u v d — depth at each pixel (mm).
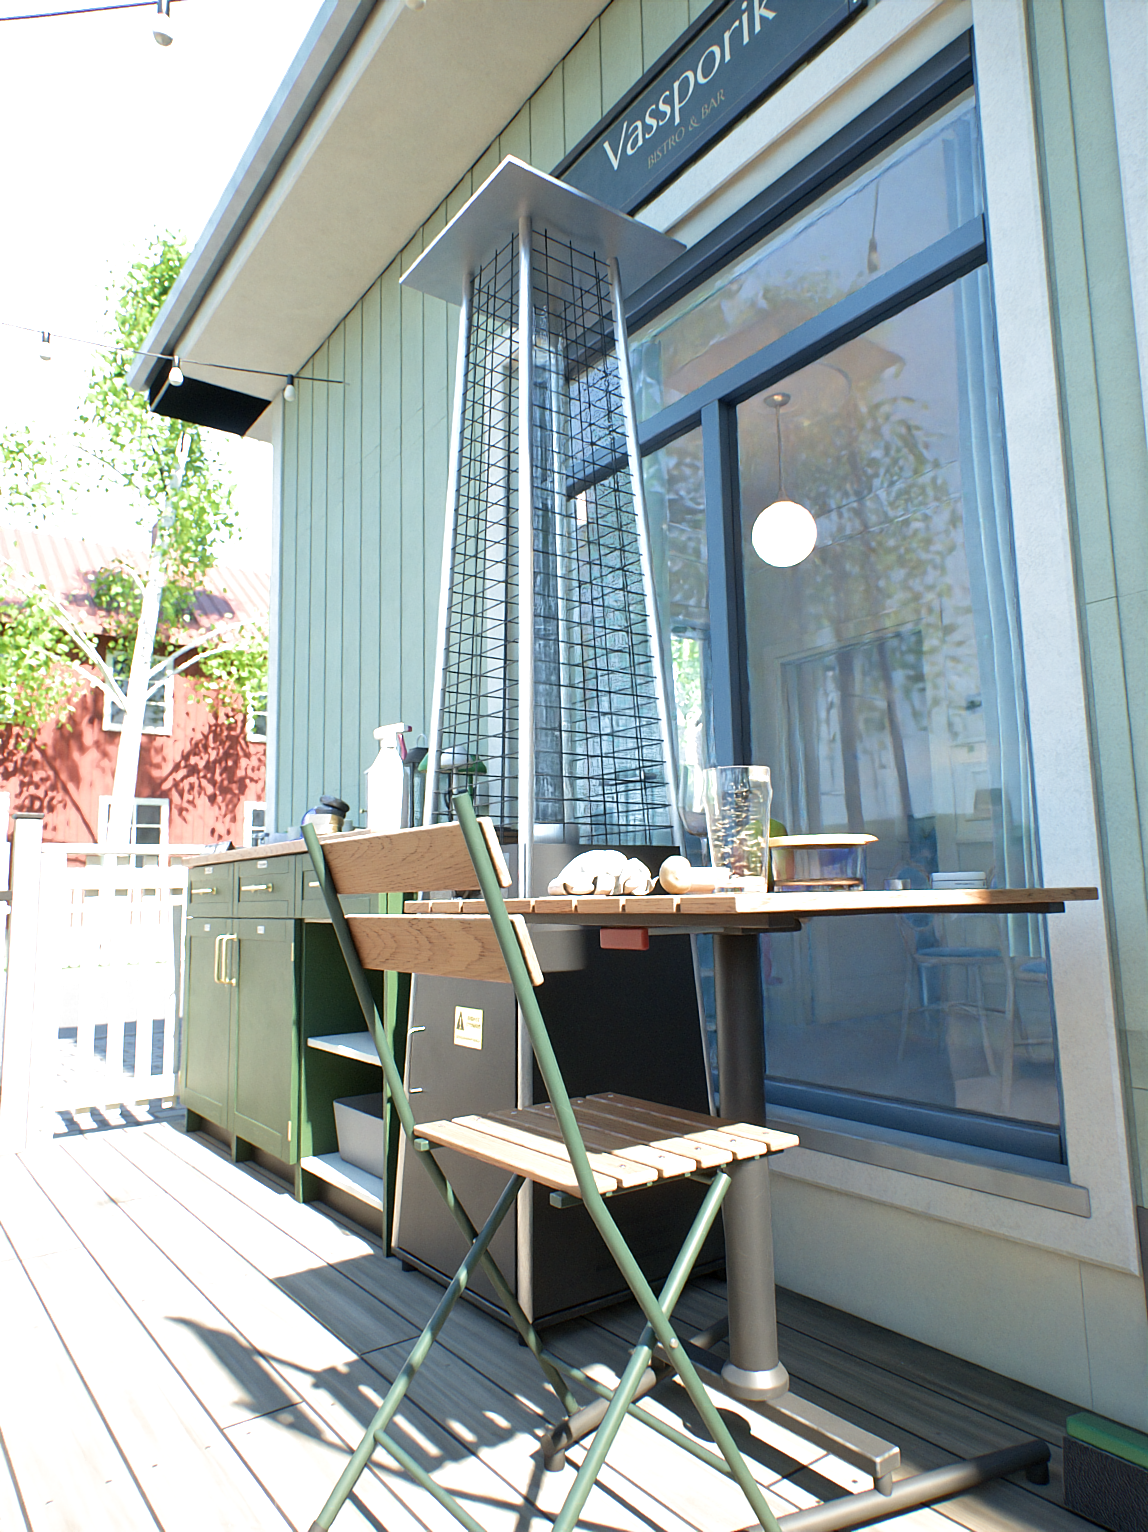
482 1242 1299
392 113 2923
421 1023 2019
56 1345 1693
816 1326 1698
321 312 3893
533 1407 1448
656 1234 1812
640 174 2416
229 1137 3035
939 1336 1606
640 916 1139
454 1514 1028
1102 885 1430
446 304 3226
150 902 3411
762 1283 1322
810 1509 1128
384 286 3644
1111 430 1470
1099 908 1426
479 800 2784
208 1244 2172
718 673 2223
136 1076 3321
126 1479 1294
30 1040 3088
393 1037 2130
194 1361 1620
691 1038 1946
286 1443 1369
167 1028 3395
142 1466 1323
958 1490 1232
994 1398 1450
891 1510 1157
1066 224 1542
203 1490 1265
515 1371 1558
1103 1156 1402
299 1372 1573
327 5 2717
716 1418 1028
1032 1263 1492
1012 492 1581
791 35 2035
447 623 2159
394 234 3448
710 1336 1581
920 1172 1631
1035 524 1543
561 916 1264
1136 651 1421
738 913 1016
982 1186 1543
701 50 2261
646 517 2124
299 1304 1839
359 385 3766
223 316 3908
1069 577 1491
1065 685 1485
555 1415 1425
